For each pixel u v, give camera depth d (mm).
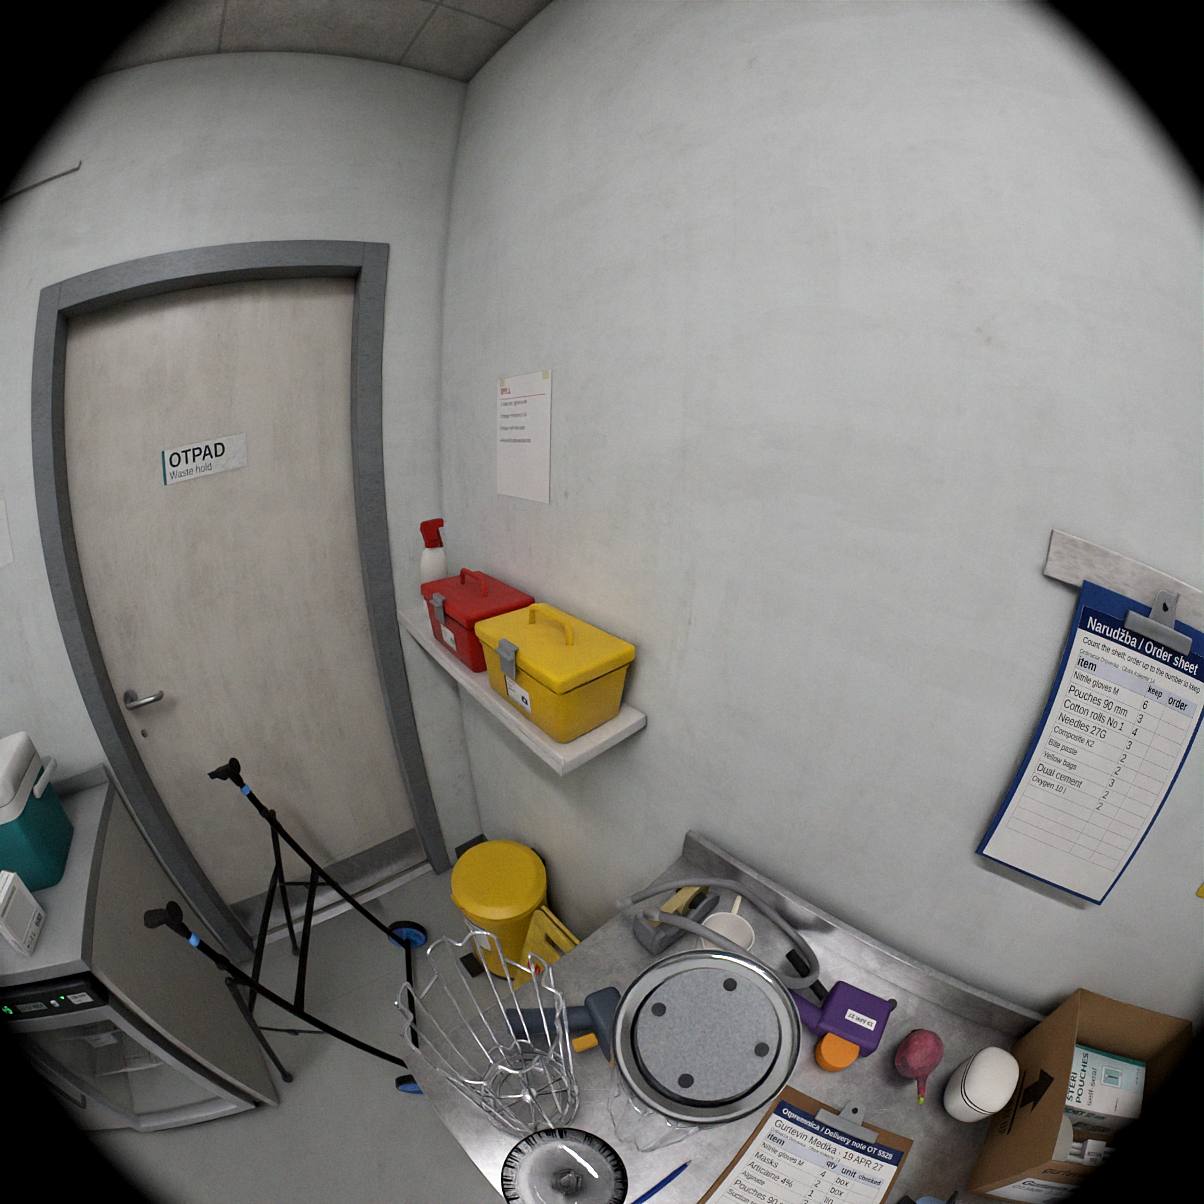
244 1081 453
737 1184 212
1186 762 138
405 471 1139
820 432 452
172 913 388
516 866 1183
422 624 1097
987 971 336
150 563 707
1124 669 209
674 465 621
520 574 992
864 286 356
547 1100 329
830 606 493
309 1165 377
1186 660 142
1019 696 324
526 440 868
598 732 724
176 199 385
